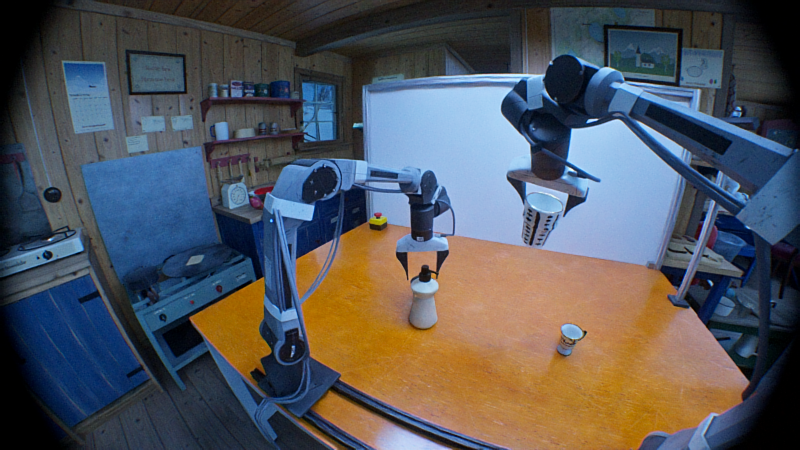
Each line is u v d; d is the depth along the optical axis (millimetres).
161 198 1280
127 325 992
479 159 1072
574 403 369
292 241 358
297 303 286
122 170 1038
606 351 473
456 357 530
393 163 1278
